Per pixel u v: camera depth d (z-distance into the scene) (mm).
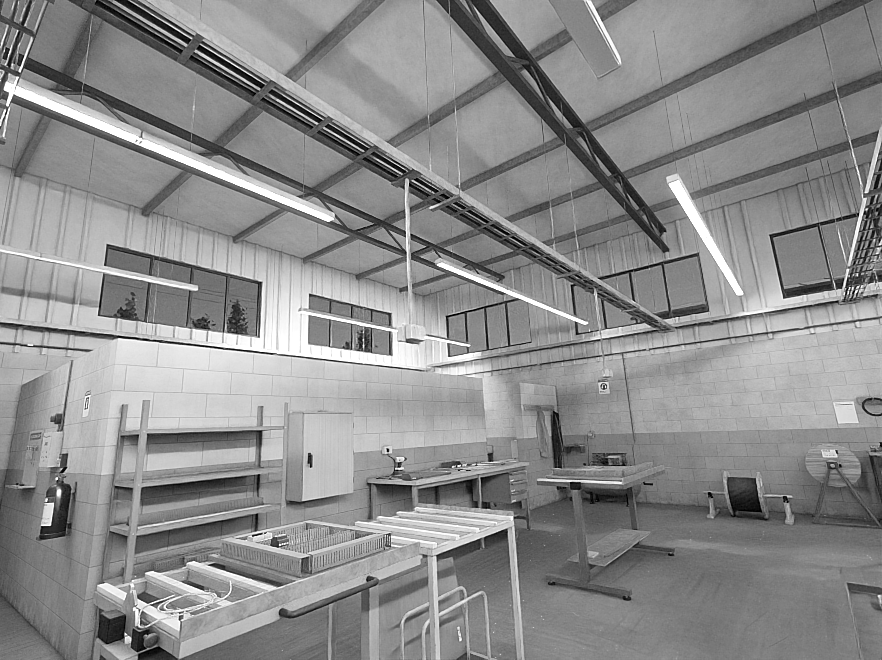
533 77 4485
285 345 8486
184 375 3717
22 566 4207
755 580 3939
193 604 1479
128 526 3103
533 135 5615
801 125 5702
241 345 7815
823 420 6536
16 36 1792
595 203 7411
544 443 8233
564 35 4144
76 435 3730
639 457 8019
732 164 6482
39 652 3214
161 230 7126
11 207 5767
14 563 4422
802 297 6865
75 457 3654
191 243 7453
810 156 6317
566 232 8467
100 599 1597
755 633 2981
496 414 10032
